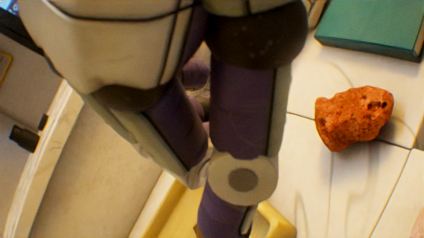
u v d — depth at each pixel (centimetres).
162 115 8.1
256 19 6.6
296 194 35.4
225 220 9.6
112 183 59.8
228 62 7.3
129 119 7.9
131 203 61.8
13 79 199.8
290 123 41.0
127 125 8.2
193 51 7.3
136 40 6.2
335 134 30.4
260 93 7.6
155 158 9.9
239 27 6.8
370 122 28.0
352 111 29.0
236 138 8.1
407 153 26.7
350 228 28.3
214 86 8.0
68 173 56.3
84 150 56.8
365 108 28.0
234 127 8.0
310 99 39.9
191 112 9.1
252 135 8.1
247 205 9.2
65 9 6.0
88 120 56.2
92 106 9.7
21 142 64.0
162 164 10.1
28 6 7.5
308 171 35.4
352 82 35.5
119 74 6.6
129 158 60.2
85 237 59.4
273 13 6.6
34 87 207.0
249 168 8.6
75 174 56.8
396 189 26.2
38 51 203.7
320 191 33.0
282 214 35.7
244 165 8.6
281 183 37.9
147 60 6.5
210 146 10.6
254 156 8.4
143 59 6.4
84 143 56.6
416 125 26.9
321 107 32.4
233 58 7.1
